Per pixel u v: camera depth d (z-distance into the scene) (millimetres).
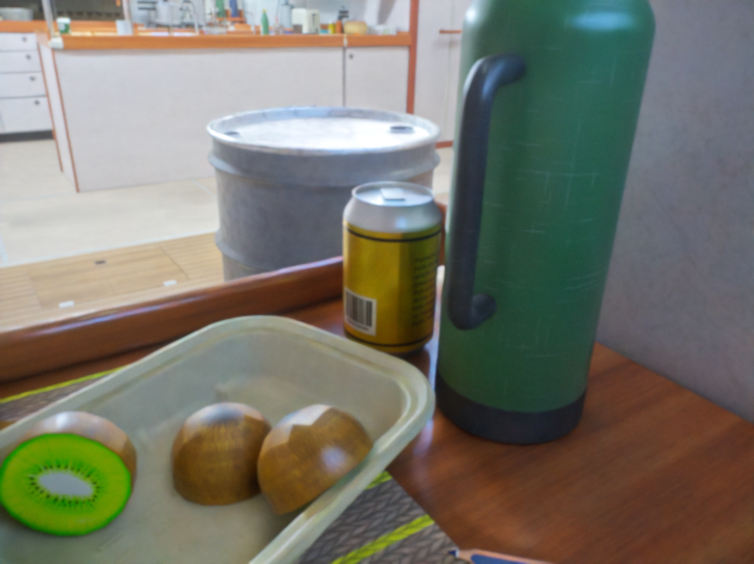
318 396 381
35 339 399
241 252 1618
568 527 304
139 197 3944
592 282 326
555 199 298
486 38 288
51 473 273
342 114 1985
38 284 2741
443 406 379
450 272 294
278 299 490
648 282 433
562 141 287
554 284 317
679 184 399
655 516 312
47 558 276
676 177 400
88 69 3782
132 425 340
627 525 306
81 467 274
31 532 288
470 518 307
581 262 315
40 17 5480
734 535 303
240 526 294
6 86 4997
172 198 3945
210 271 2918
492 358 340
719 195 380
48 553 278
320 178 1456
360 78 4821
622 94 285
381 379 359
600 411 391
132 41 3841
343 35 4597
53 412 312
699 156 385
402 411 340
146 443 341
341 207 1496
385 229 390
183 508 303
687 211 399
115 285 2752
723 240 383
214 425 309
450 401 370
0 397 388
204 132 4301
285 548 237
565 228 304
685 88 384
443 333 368
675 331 423
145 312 433
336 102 4781
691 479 337
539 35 272
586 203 301
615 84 281
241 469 302
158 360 360
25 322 2426
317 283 505
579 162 291
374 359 368
